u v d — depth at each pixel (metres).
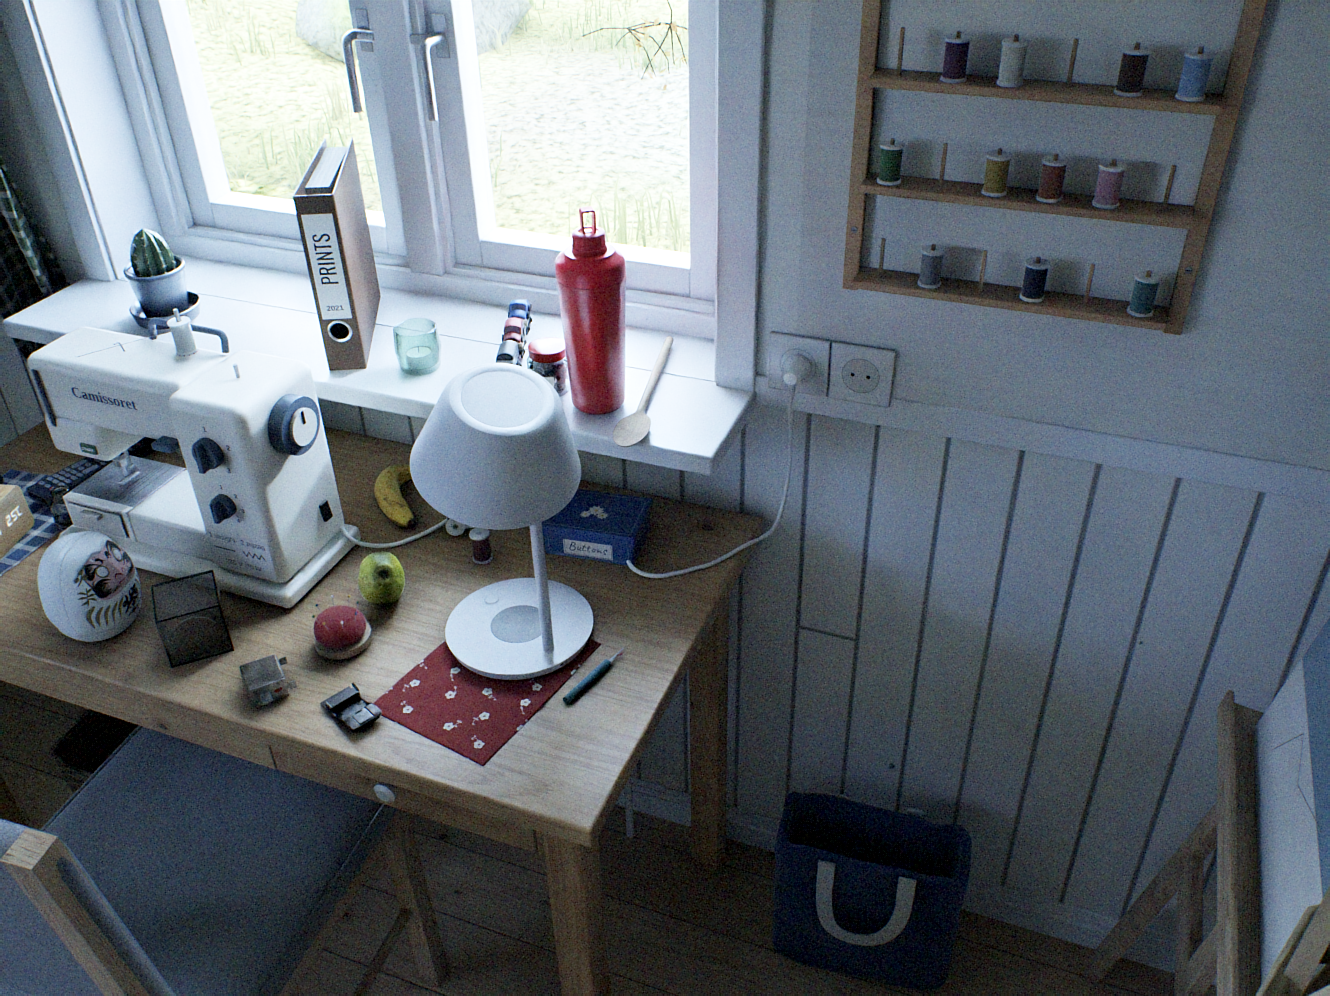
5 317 1.953
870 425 1.560
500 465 1.244
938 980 1.841
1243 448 1.384
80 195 1.865
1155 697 1.625
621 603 1.531
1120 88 1.190
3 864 1.008
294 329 1.780
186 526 1.558
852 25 1.291
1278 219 1.235
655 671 1.422
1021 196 1.292
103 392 1.481
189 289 1.913
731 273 1.501
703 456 1.456
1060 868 1.873
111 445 1.554
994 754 1.794
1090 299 1.345
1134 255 1.311
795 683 1.872
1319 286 1.256
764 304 1.521
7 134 1.869
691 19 1.508
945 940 1.780
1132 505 1.479
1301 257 1.247
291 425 1.426
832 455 1.609
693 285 1.721
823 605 1.761
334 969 1.928
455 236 1.834
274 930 1.436
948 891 1.712
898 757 1.875
